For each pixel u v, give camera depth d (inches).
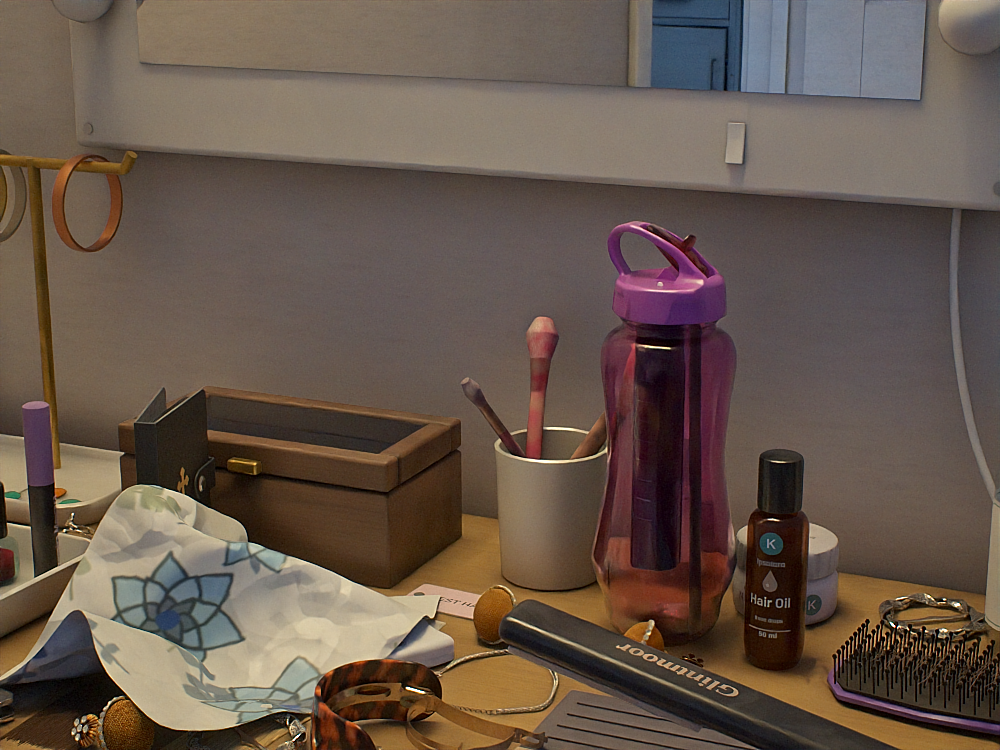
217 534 41.91
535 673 38.99
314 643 38.66
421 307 48.25
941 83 39.95
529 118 44.31
